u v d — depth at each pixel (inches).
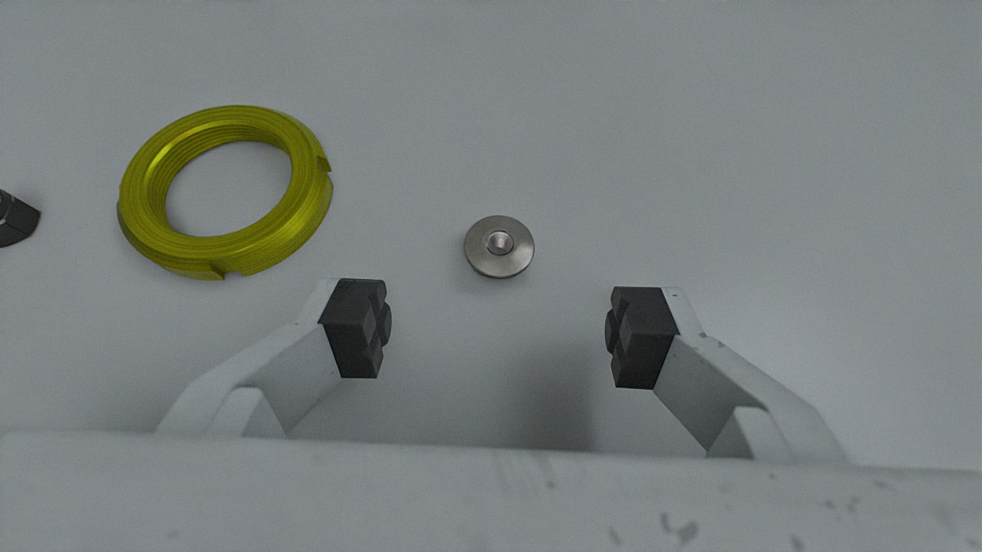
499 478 2.06
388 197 5.30
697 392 3.22
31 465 2.13
